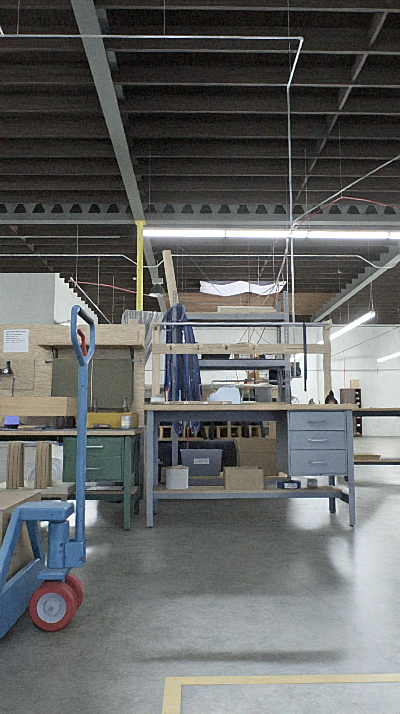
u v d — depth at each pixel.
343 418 3.983
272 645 1.877
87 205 10.266
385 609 2.222
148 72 6.431
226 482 4.245
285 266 14.356
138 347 4.542
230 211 10.692
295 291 17.404
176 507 4.767
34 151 8.210
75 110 7.009
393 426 21.596
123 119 7.492
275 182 9.498
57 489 4.023
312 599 2.351
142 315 5.717
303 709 1.462
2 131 7.597
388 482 6.500
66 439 3.838
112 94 6.169
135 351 4.644
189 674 1.666
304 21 5.790
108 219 10.243
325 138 7.797
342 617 2.136
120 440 3.844
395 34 5.880
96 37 5.231
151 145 8.252
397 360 21.891
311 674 1.662
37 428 4.247
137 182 9.454
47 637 1.949
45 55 6.325
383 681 1.612
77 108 7.010
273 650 1.837
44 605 2.006
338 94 7.041
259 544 3.373
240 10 5.631
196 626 2.052
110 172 8.830
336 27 5.877
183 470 4.295
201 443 6.471
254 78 6.446
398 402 21.705
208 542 3.432
